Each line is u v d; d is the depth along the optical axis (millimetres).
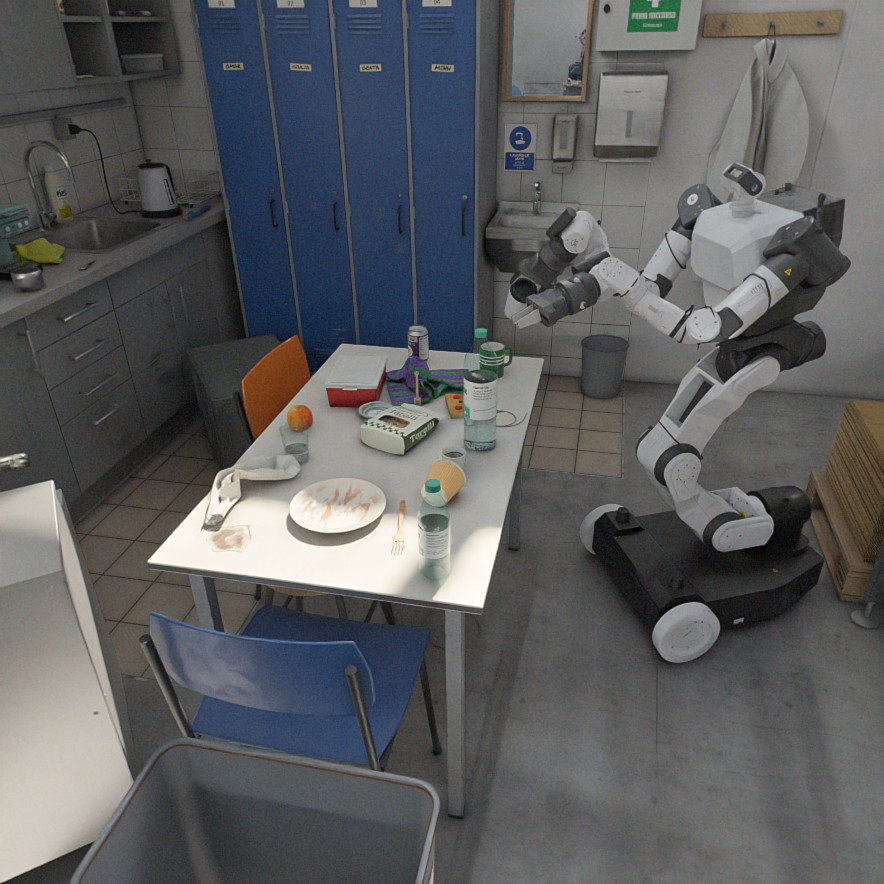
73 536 1790
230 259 3724
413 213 3255
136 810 1213
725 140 3237
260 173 3316
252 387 2181
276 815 1323
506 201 3624
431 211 3238
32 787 1548
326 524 1609
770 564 2369
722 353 2078
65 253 2892
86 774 1598
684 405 2174
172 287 3251
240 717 1519
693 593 2189
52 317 2569
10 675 1411
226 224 3655
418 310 3483
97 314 2791
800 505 2373
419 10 2867
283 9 2967
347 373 2127
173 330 3288
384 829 1276
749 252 1789
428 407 2101
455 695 1595
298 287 3555
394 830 1272
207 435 3401
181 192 3788
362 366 2169
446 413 2068
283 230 3427
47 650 1423
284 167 3279
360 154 3181
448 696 1601
